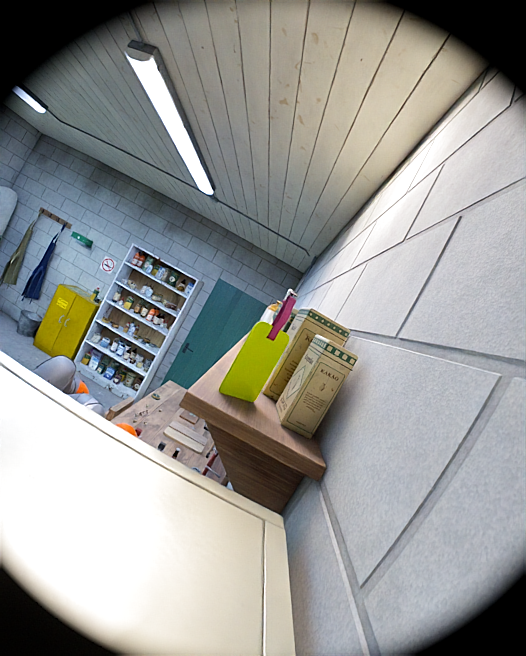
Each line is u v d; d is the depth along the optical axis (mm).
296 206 2088
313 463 370
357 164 1258
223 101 1301
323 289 1331
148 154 2674
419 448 239
